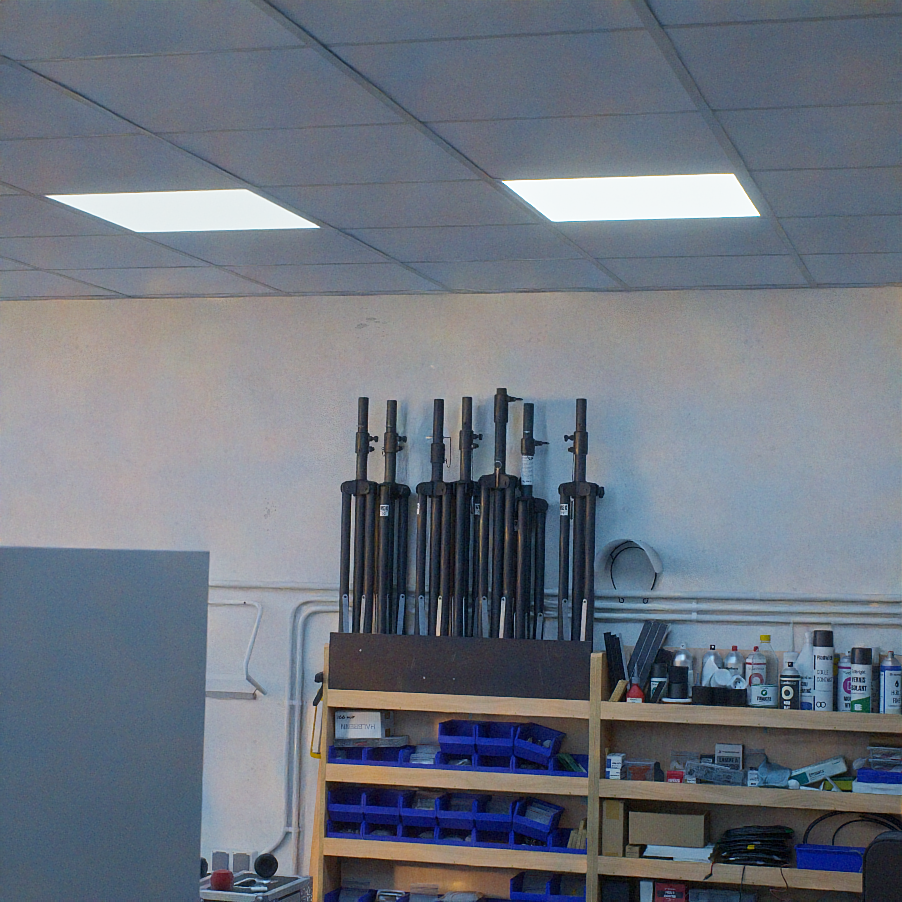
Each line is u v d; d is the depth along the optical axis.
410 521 6.468
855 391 6.089
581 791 6.055
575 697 6.079
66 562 2.332
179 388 6.731
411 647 6.238
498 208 4.877
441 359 6.473
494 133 4.010
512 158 4.258
